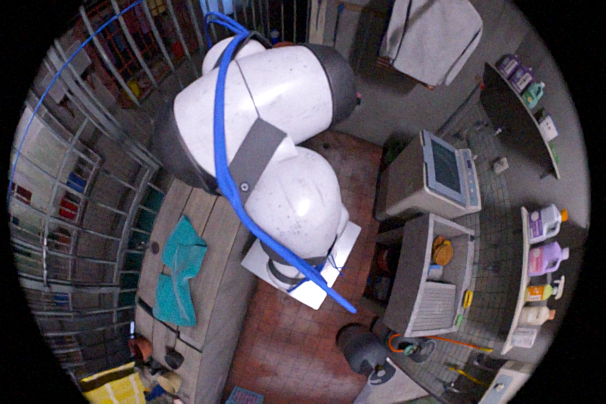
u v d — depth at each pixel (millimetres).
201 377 469
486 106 677
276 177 130
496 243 520
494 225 605
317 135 2001
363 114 1650
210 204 687
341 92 125
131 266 1912
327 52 111
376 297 1326
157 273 568
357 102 1475
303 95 117
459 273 747
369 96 1404
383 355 760
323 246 190
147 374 279
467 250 748
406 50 527
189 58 505
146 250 630
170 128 102
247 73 102
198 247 599
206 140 113
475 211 780
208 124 108
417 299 665
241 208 128
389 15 470
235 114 109
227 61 94
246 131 119
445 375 373
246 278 1070
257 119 116
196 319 518
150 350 384
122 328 1414
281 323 1326
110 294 1335
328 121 151
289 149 138
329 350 1225
